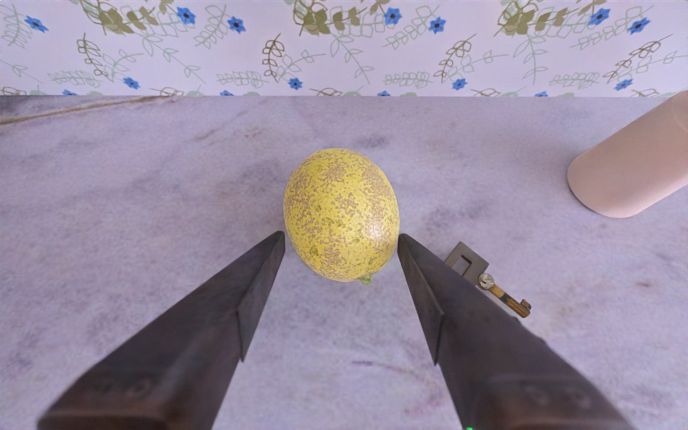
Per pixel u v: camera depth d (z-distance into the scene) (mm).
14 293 214
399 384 191
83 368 195
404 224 236
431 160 261
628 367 195
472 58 253
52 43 242
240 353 115
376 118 281
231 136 272
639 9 216
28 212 241
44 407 186
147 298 213
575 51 247
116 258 225
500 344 91
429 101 289
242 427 182
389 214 176
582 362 196
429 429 181
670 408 186
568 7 215
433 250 228
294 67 262
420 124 278
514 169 258
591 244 230
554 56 251
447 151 265
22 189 249
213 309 106
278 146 267
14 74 270
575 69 263
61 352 199
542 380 78
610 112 284
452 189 249
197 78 274
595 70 264
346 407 186
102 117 281
